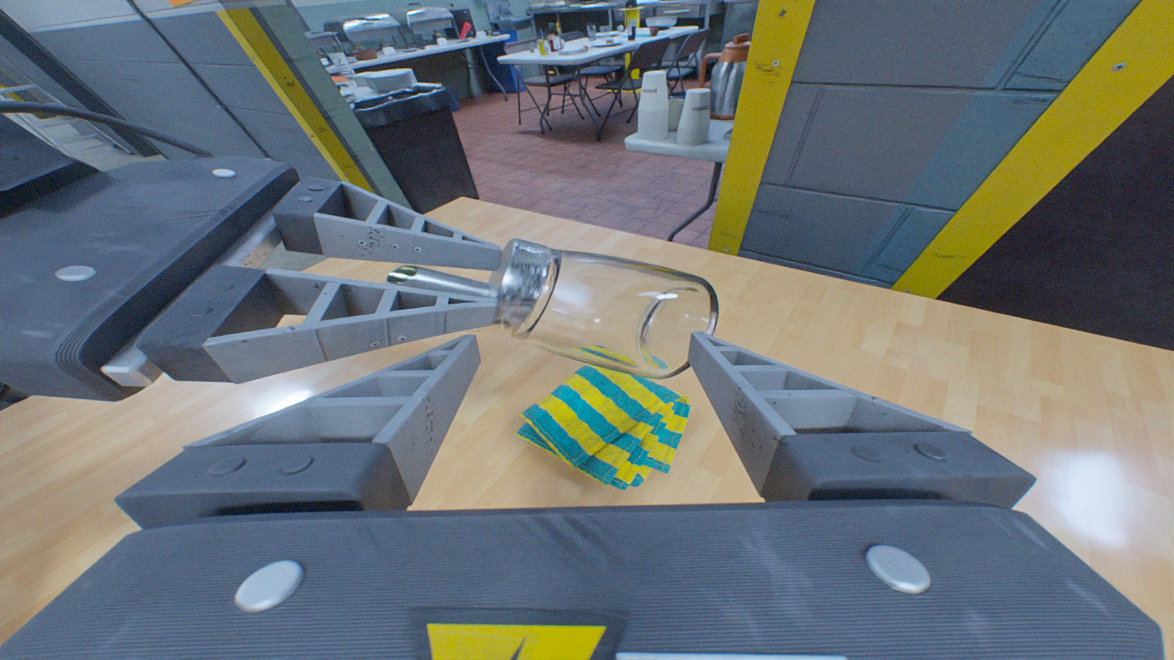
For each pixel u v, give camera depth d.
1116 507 0.363
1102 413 0.434
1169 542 0.339
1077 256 0.895
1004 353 0.507
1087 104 0.460
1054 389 0.461
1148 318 0.917
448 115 2.073
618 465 0.405
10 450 0.508
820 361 0.520
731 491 0.400
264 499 0.061
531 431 0.444
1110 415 0.432
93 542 0.409
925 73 0.514
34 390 0.086
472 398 0.516
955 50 0.484
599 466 0.409
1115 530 0.349
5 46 3.382
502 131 3.737
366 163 1.788
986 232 0.616
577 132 3.528
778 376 0.102
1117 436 0.413
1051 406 0.445
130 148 4.081
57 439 0.516
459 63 4.766
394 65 4.235
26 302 0.080
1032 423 0.431
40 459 0.494
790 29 0.549
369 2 3.801
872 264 0.763
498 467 0.439
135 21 1.642
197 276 0.110
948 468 0.064
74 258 0.091
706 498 0.396
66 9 1.949
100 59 2.287
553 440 0.430
